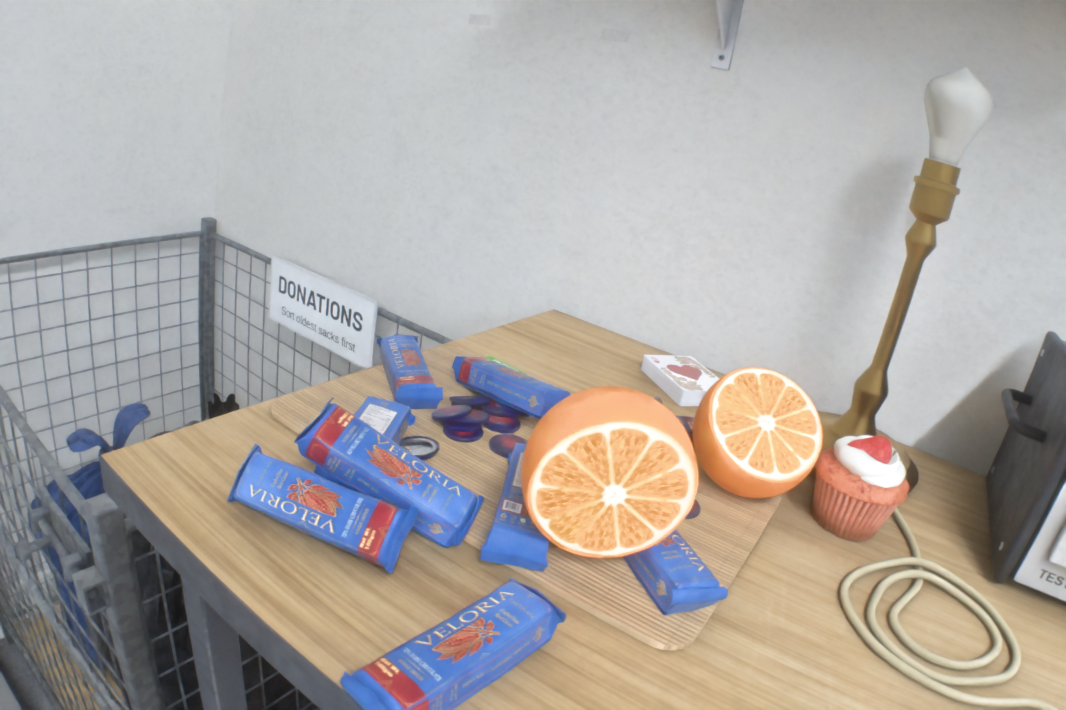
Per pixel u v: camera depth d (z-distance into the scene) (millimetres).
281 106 1116
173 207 1207
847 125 648
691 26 713
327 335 1089
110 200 1086
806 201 689
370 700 258
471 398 543
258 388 1322
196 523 358
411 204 991
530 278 902
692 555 382
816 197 682
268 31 1102
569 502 360
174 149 1165
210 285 1291
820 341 711
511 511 392
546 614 325
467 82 893
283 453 447
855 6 613
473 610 317
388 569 348
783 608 387
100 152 1037
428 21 907
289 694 775
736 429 473
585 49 789
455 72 900
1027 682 335
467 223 941
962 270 614
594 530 369
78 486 1006
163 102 1108
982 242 597
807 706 312
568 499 359
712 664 335
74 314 1092
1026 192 563
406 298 1034
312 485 368
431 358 639
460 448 495
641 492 359
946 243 618
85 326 1119
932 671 335
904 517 515
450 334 1000
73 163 1000
